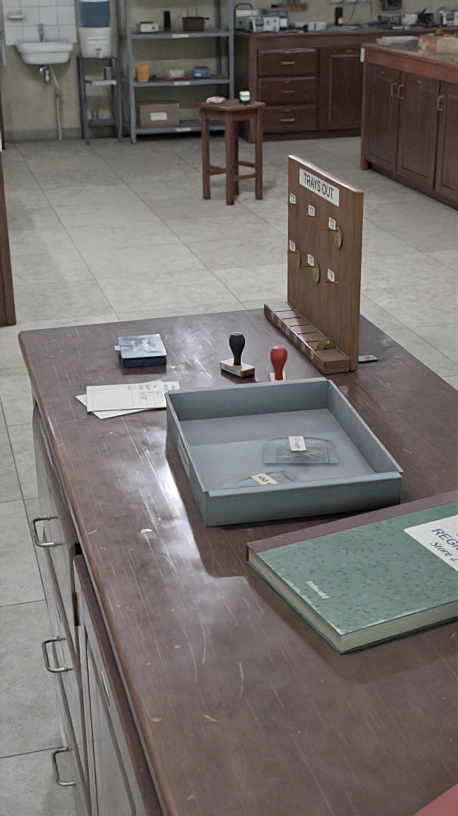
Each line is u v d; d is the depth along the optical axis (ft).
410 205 23.932
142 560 4.314
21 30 31.055
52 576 6.663
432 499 4.581
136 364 6.268
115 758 4.335
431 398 5.800
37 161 29.288
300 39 30.764
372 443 4.971
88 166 28.548
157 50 32.228
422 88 23.879
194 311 17.248
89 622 4.766
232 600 4.045
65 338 6.750
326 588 3.963
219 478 4.935
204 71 31.716
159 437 5.384
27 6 30.871
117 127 32.715
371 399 5.797
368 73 26.584
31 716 8.253
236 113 23.531
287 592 4.028
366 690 3.551
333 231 6.162
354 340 6.102
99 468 5.074
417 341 15.841
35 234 21.936
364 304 17.477
